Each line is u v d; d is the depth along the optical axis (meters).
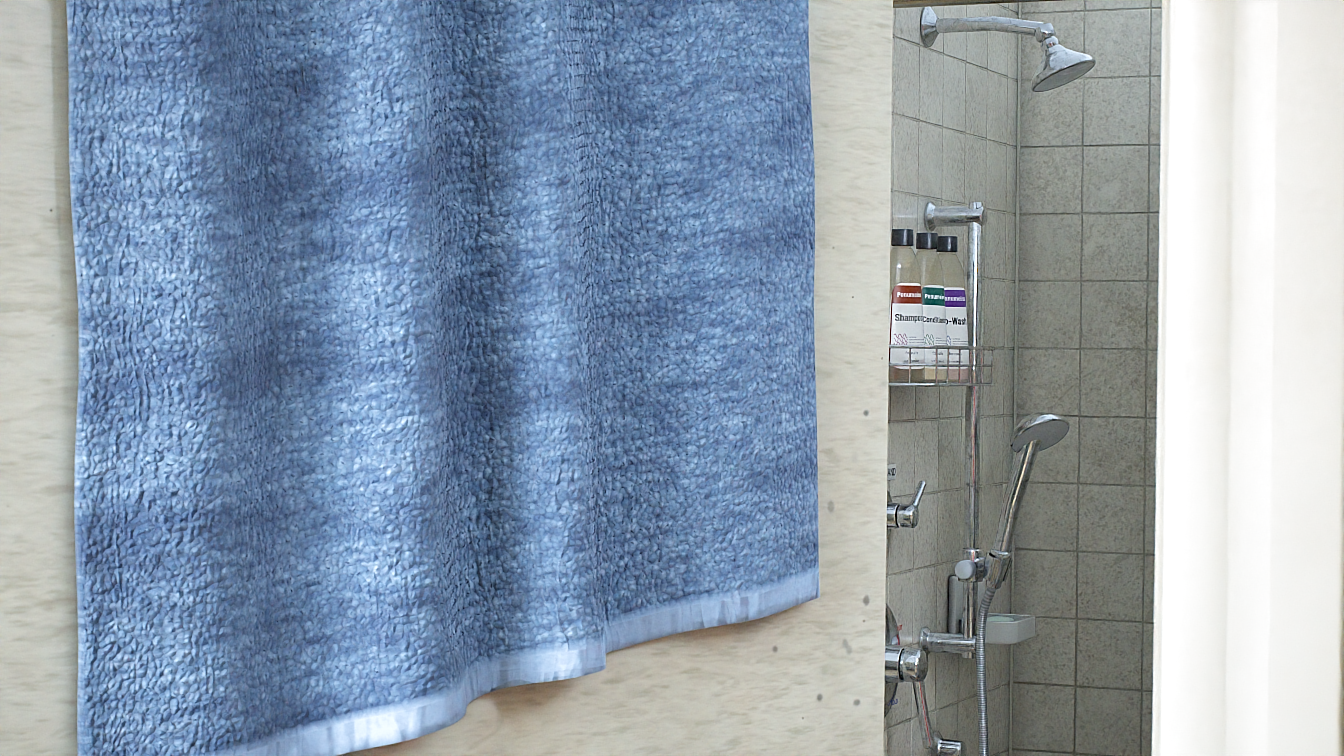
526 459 1.610
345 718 1.553
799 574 1.749
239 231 1.504
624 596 1.683
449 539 1.597
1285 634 0.810
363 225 1.539
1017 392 4.155
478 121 1.612
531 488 1.609
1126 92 4.081
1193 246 0.827
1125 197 4.082
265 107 1.531
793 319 1.745
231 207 1.496
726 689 1.739
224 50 1.490
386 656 1.544
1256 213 0.815
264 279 1.531
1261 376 0.814
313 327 1.548
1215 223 0.823
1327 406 0.804
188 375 1.479
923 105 3.725
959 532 3.907
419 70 1.546
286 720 1.540
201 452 1.484
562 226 1.609
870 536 1.808
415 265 1.544
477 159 1.613
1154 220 4.063
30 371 1.459
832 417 1.787
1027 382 4.149
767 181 1.729
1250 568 0.816
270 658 1.533
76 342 1.475
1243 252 0.818
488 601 1.623
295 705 1.545
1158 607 0.844
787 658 1.768
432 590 1.553
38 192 1.461
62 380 1.470
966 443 3.720
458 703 1.568
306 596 1.551
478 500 1.621
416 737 1.543
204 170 1.479
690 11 1.693
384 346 1.540
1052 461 4.132
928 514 3.772
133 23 1.467
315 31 1.544
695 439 1.699
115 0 1.465
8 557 1.453
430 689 1.548
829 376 1.785
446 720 1.554
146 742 1.483
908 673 3.529
